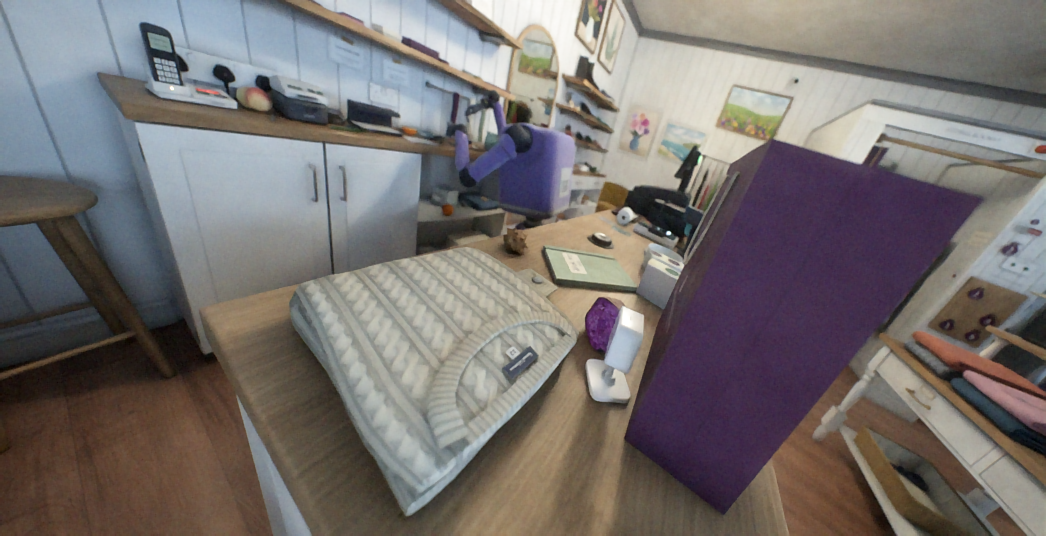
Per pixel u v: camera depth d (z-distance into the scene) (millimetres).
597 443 268
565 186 1543
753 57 3263
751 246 194
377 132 1256
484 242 577
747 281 200
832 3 2190
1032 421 838
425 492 180
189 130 755
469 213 1880
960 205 145
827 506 1312
